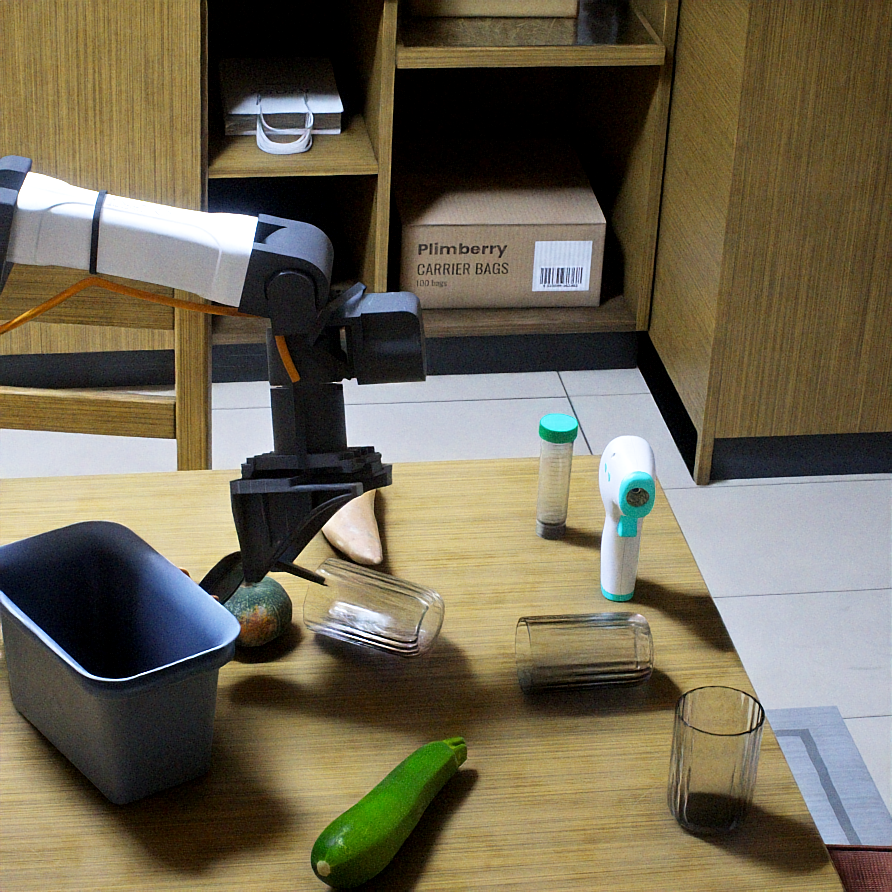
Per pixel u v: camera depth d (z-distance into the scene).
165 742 1.825
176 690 1.799
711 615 2.101
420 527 2.208
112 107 3.650
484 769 1.897
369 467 1.914
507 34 3.748
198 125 3.687
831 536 3.661
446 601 2.103
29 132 3.650
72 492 2.236
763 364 3.672
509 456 3.834
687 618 2.095
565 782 1.887
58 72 3.608
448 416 3.939
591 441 3.885
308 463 1.892
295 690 1.979
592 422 3.940
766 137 3.474
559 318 3.999
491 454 3.837
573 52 3.713
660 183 3.879
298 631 2.053
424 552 2.171
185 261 1.855
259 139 3.831
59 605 1.931
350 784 1.873
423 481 2.280
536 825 1.838
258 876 1.772
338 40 4.236
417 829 1.828
